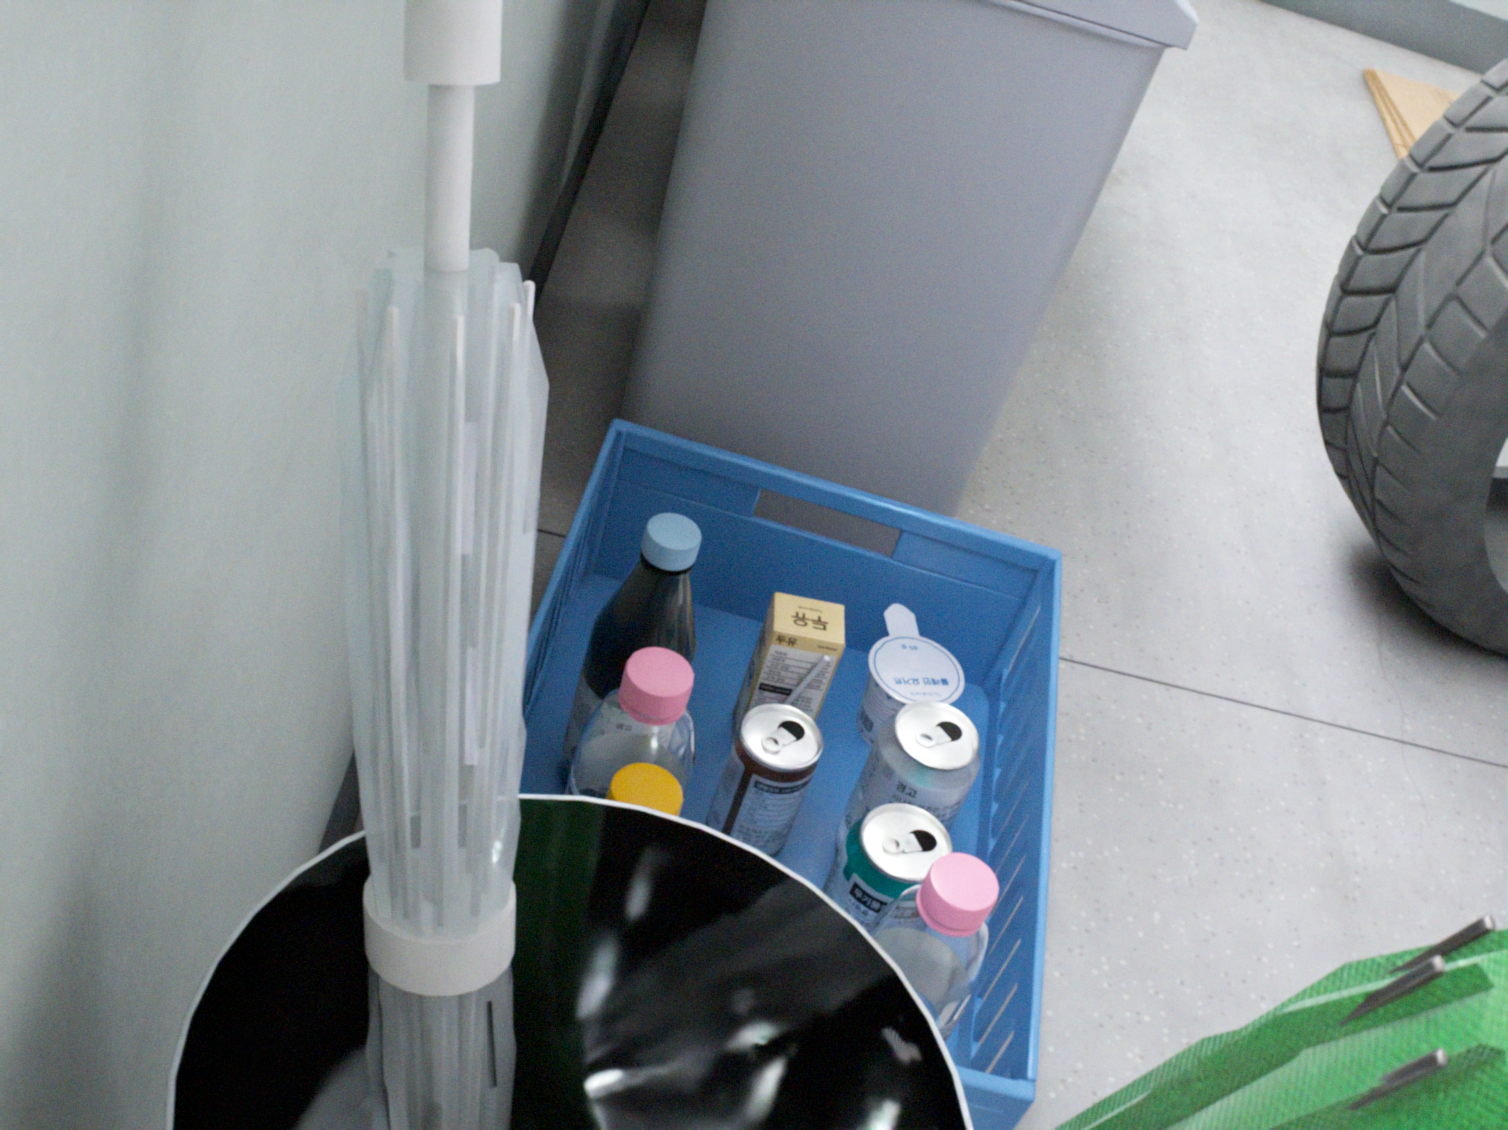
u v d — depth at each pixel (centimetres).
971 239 109.5
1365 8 255.7
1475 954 20.1
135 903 49.1
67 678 37.4
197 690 51.3
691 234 111.7
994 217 108.2
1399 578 134.7
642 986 52.7
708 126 106.2
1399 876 120.9
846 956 46.8
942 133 104.6
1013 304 112.5
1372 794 126.8
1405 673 138.9
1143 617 136.1
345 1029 51.0
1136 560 141.5
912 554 117.1
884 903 93.9
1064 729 124.3
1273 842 120.6
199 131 37.1
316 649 73.2
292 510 60.0
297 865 82.7
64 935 41.7
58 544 34.5
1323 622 141.3
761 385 119.4
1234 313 177.7
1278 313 180.2
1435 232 118.3
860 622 121.9
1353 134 225.0
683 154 108.6
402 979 42.7
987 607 118.9
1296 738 129.6
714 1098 54.4
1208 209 195.1
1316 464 159.5
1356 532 152.6
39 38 26.7
